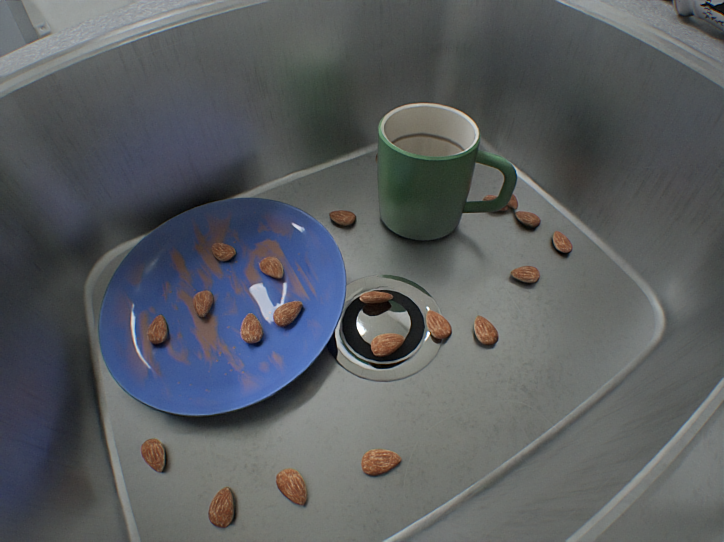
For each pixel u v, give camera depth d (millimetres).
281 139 363
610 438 127
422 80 392
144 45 248
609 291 304
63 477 179
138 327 286
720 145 209
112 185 306
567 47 285
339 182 390
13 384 176
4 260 214
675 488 69
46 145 254
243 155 354
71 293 294
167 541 206
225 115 319
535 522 95
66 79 234
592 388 256
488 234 344
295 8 284
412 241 341
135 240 351
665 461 74
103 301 288
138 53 250
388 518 215
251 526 213
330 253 313
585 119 301
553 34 291
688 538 63
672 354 189
